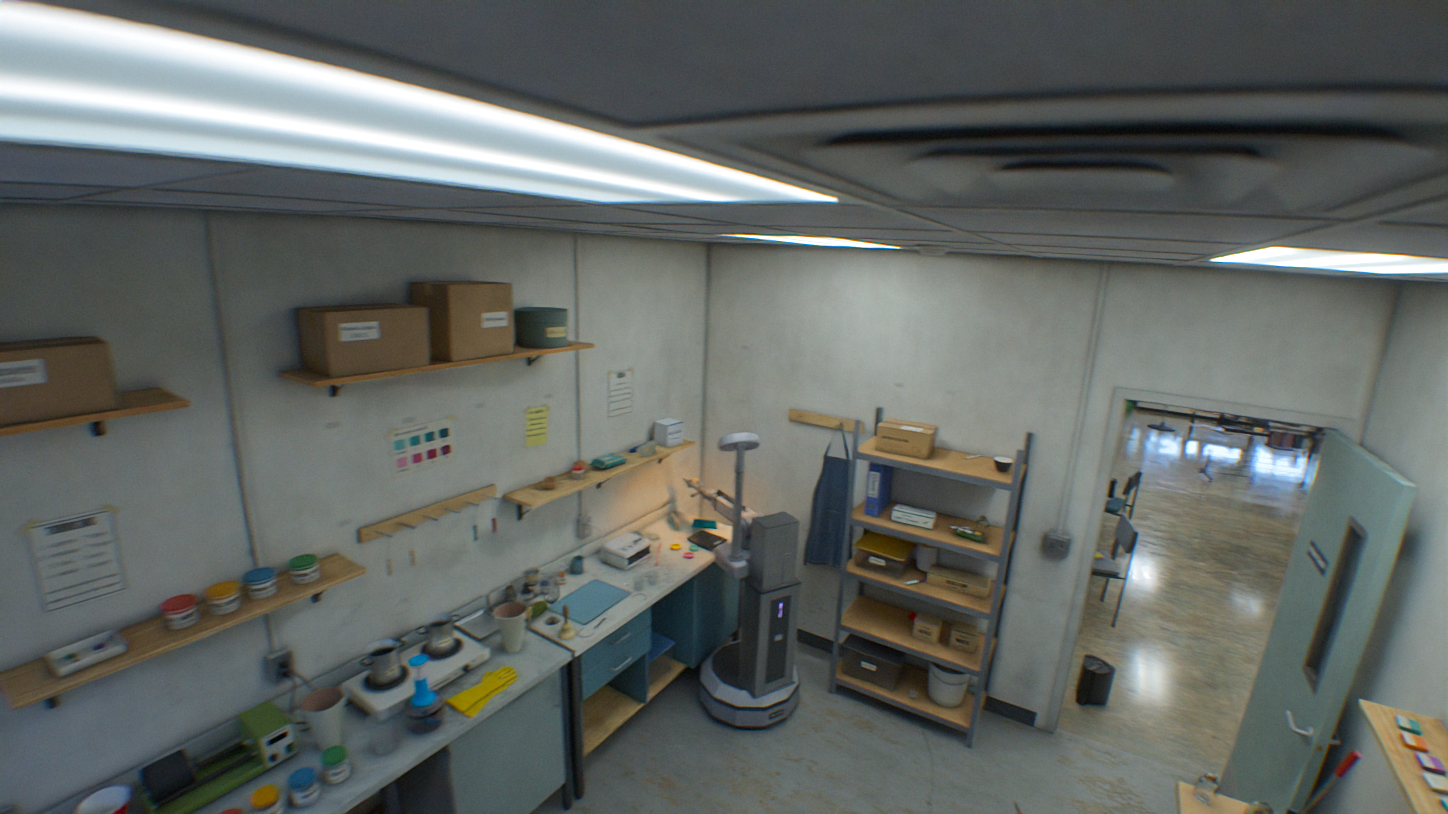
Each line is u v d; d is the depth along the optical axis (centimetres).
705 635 384.9
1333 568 234.0
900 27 23.8
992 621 327.0
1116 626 476.2
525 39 27.3
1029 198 73.7
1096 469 324.0
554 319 282.5
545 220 201.5
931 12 22.1
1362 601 204.4
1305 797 220.7
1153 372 302.5
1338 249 113.5
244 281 195.3
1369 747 204.3
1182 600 518.3
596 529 369.1
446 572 282.5
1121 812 304.3
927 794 314.4
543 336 282.0
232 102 42.5
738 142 51.4
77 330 160.1
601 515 371.1
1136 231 111.1
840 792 314.0
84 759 172.3
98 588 172.0
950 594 344.6
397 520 255.2
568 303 321.5
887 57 27.7
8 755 155.5
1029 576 351.9
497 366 289.5
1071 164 52.6
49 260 152.3
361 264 227.7
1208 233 103.7
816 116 38.9
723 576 392.8
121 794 175.0
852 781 321.4
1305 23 19.7
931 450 347.1
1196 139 36.9
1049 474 336.7
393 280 239.6
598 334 344.4
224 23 24.2
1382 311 251.6
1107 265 303.4
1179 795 207.8
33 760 160.9
